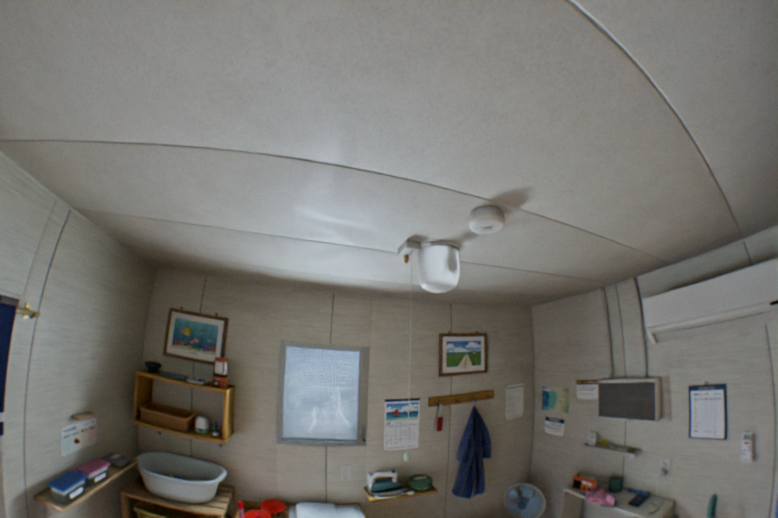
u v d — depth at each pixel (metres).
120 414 0.926
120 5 0.162
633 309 1.320
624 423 1.157
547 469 1.603
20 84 0.177
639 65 0.238
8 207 0.347
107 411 0.823
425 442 1.640
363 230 0.854
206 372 1.374
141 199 0.638
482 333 2.061
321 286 1.642
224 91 0.343
